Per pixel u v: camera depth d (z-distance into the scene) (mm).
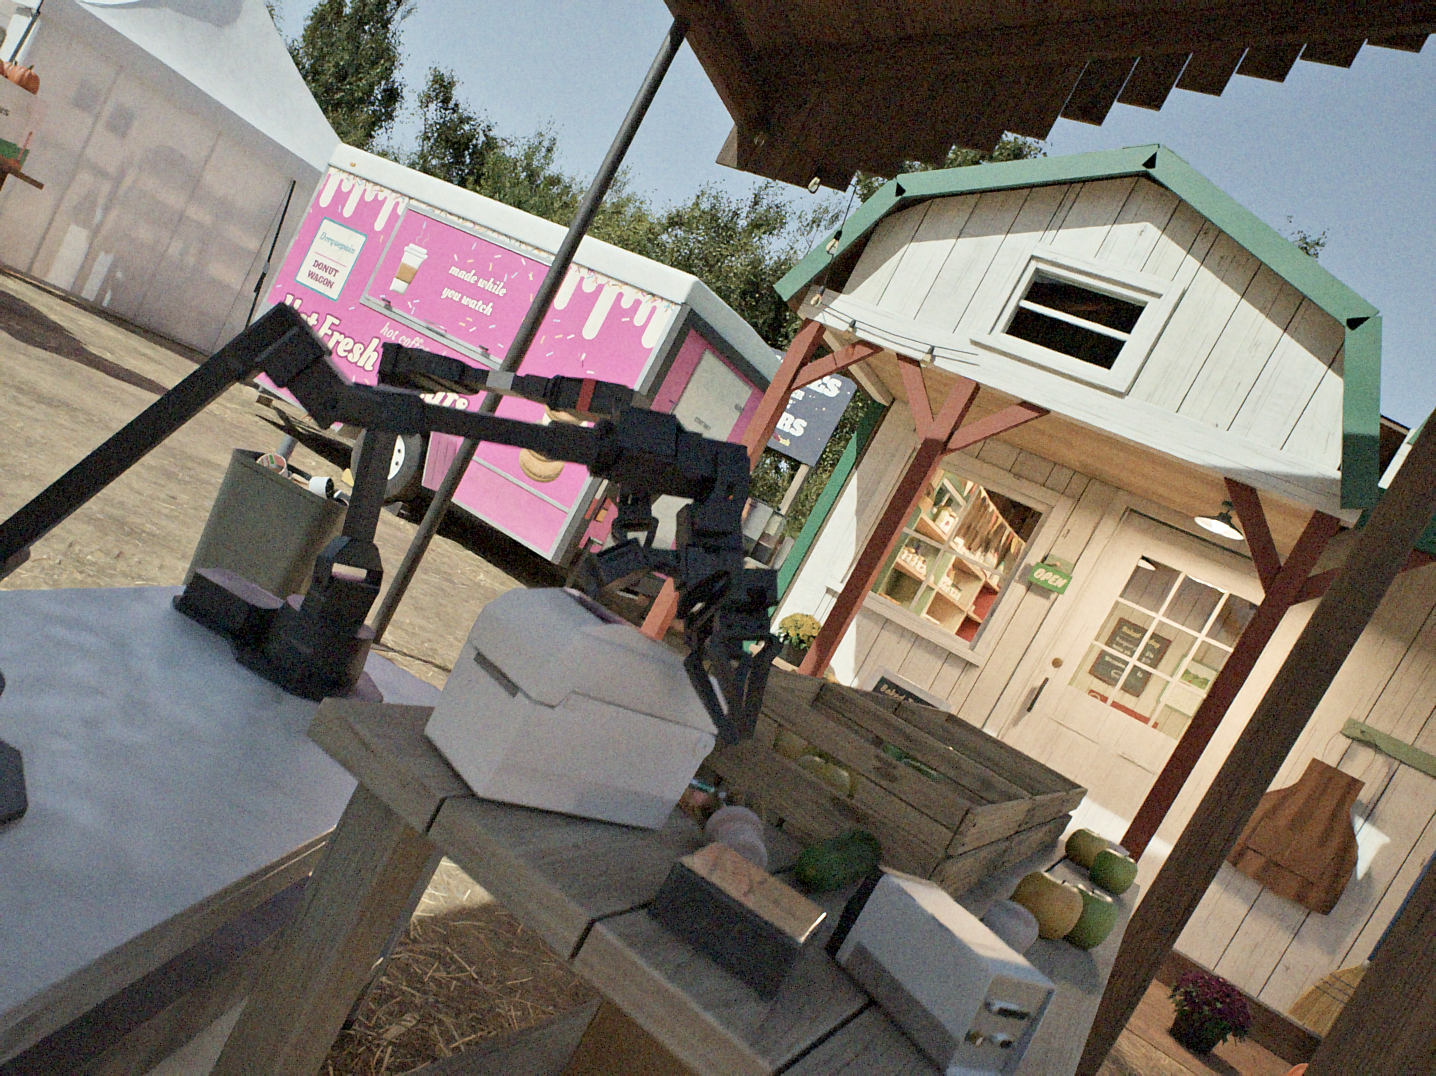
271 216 11048
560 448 751
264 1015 829
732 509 771
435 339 7221
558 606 778
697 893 685
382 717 808
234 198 10638
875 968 758
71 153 9270
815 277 4810
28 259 9395
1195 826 2349
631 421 745
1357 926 4573
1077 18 3402
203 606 1327
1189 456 4019
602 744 784
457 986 1838
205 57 11129
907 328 4652
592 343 6584
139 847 777
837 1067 620
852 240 4727
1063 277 4405
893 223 4788
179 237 10378
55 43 8790
